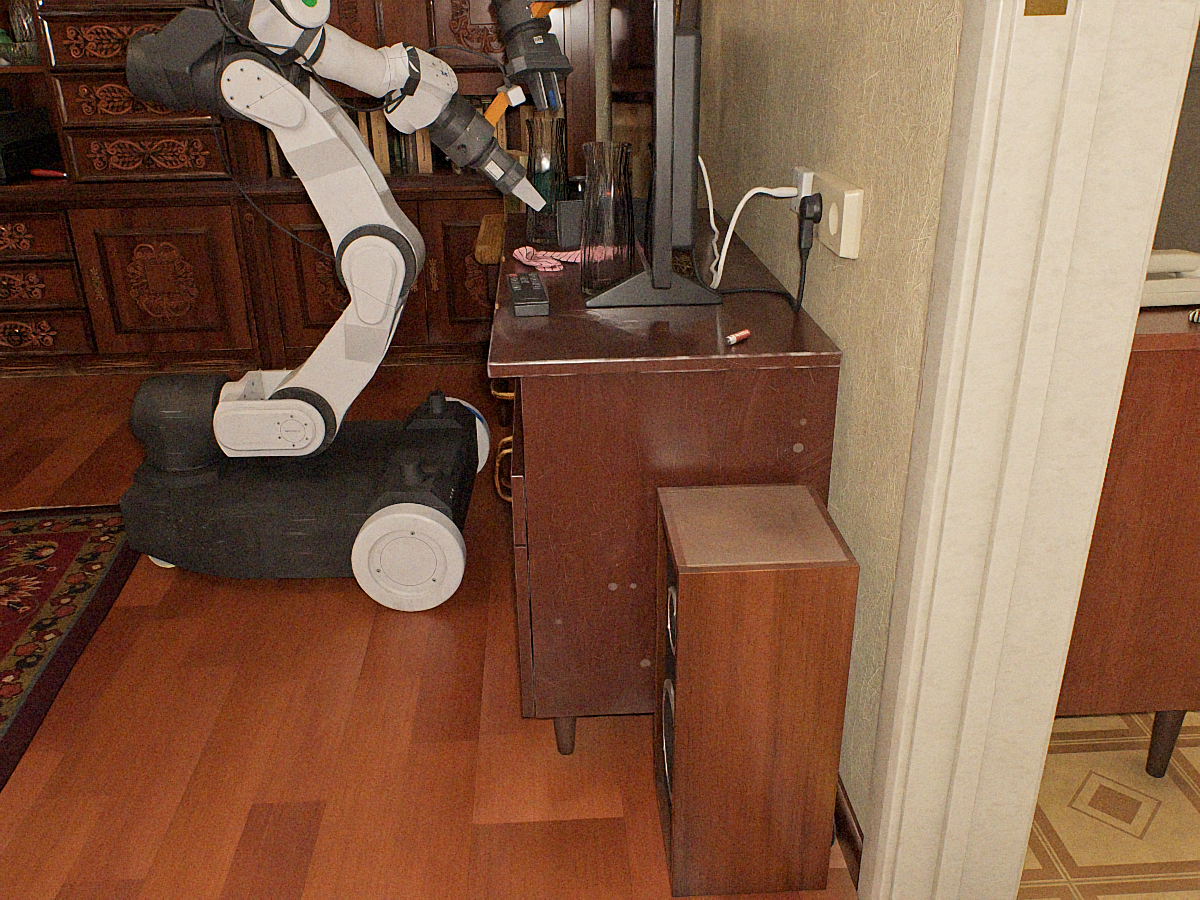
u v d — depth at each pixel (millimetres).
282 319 3007
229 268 2938
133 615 1829
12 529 2125
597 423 1221
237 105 1663
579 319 1329
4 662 1688
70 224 2874
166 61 1655
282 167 2989
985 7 797
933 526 963
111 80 2775
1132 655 1285
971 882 1142
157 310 2974
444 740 1503
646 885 1250
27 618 1810
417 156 2975
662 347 1215
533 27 1716
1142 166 828
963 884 1143
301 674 1659
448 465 1947
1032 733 1061
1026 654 1019
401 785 1417
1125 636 1272
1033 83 797
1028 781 1087
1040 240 842
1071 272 861
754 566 1052
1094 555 1222
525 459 1235
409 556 1788
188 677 1656
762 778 1157
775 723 1126
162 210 2863
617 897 1233
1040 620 1003
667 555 1246
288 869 1282
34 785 1429
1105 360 895
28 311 2948
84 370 3041
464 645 1727
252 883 1262
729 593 1055
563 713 1392
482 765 1452
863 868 1202
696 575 1044
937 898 1133
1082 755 1452
